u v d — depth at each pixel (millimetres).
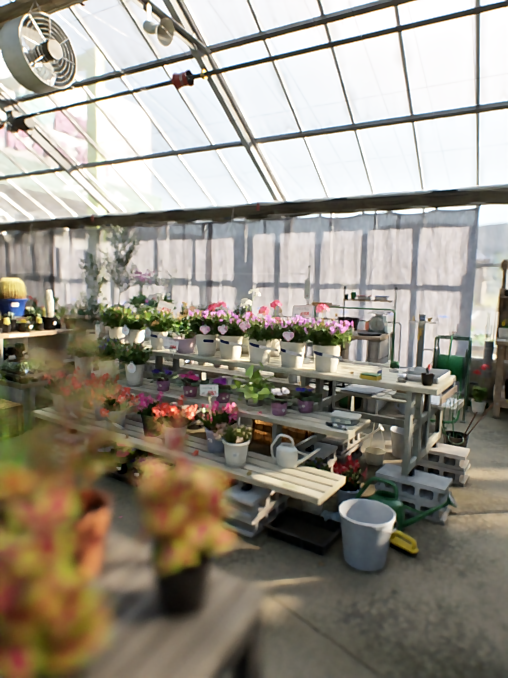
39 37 3001
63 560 620
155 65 4757
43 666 586
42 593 529
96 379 935
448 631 1725
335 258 5852
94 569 898
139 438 2915
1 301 4710
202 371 4076
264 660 1570
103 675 673
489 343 5225
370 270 5654
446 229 5213
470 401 5145
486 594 1941
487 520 2573
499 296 5059
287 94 4751
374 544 2053
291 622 1752
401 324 5556
